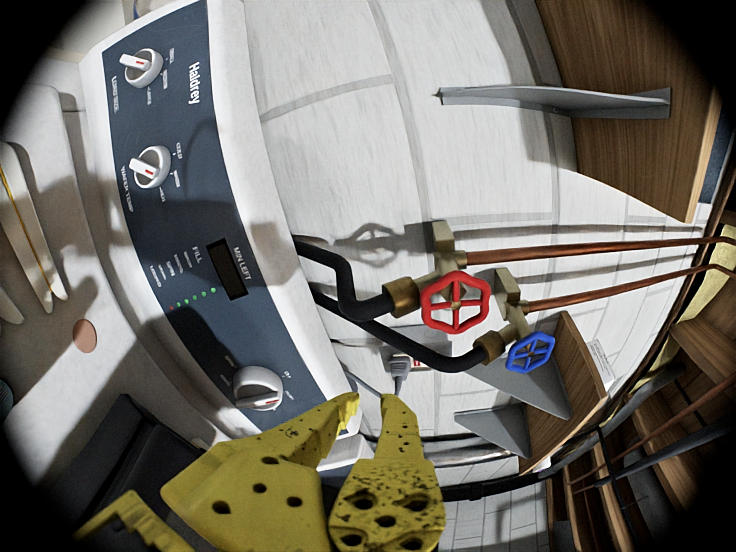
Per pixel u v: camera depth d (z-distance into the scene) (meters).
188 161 0.147
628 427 0.442
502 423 0.477
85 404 0.065
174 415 0.179
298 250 0.312
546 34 0.115
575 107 0.148
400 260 0.354
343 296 0.226
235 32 0.108
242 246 0.197
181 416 0.189
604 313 0.330
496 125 0.232
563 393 0.290
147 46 0.060
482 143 0.250
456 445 0.573
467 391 0.495
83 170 0.081
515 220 0.293
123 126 0.093
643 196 0.096
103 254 0.129
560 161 0.228
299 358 0.265
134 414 0.084
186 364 0.227
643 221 0.207
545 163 0.239
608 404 0.412
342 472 0.379
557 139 0.212
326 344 0.311
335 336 0.455
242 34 0.119
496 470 0.926
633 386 0.440
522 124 0.220
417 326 0.404
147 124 0.109
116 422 0.073
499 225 0.301
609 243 0.199
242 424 0.296
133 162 0.103
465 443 0.568
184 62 0.093
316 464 0.069
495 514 0.808
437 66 0.204
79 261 0.087
